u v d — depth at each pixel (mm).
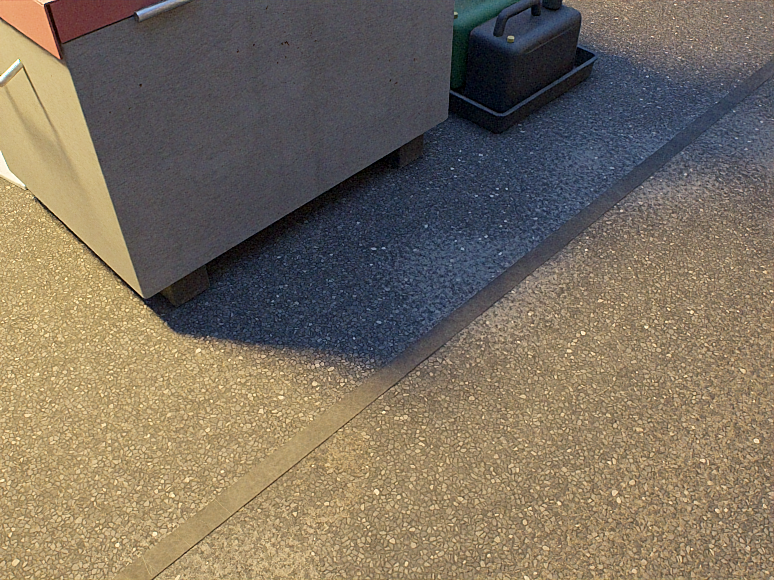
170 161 1215
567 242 1546
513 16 1819
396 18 1423
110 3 999
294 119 1368
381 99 1515
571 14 1831
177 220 1291
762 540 1095
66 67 1014
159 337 1382
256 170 1366
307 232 1577
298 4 1236
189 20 1104
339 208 1630
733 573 1061
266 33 1220
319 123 1421
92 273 1499
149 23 1059
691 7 2284
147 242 1268
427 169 1722
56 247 1554
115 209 1189
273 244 1553
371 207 1631
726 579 1055
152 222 1254
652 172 1706
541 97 1862
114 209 1190
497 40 1746
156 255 1298
